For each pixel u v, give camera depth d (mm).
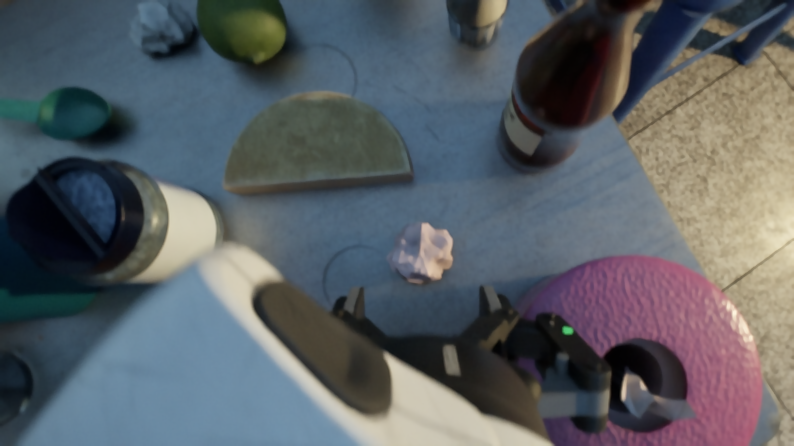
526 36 424
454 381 138
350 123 394
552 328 231
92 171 305
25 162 432
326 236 412
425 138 418
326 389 86
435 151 416
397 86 424
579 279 285
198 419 86
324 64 429
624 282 282
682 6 541
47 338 413
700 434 269
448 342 161
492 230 406
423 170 415
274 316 90
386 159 389
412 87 423
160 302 89
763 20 762
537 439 113
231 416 85
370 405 88
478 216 408
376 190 415
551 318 241
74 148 431
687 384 272
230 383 85
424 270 372
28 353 412
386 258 387
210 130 427
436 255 378
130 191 302
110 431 89
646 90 703
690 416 246
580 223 404
